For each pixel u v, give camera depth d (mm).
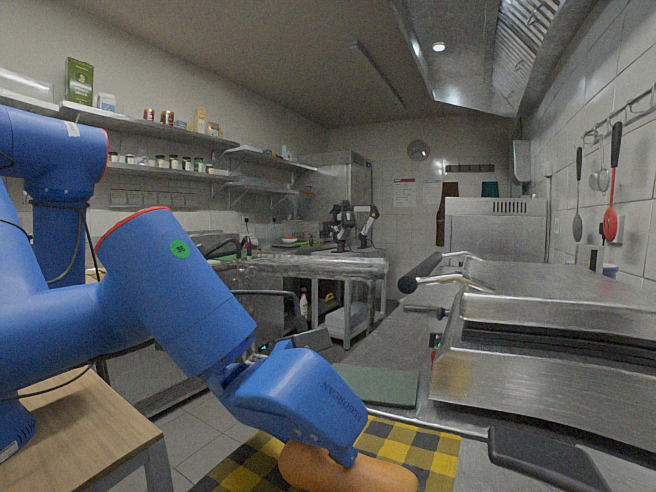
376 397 385
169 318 202
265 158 2679
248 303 1907
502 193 3174
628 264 613
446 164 3480
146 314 204
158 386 1320
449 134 3424
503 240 1458
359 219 3538
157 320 203
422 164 3631
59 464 388
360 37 1848
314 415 166
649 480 53
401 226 3837
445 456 267
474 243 1539
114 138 1670
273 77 2516
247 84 2640
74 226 453
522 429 295
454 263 1603
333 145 4232
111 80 1597
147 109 1706
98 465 388
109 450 416
